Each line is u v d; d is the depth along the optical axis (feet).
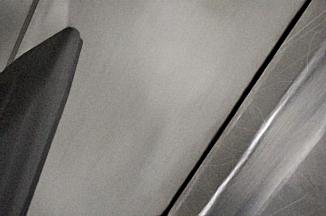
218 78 0.880
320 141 1.315
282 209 1.397
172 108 0.832
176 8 0.652
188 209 1.091
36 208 0.736
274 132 1.014
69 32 0.384
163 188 1.043
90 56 0.593
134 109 0.747
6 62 0.506
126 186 0.907
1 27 0.473
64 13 0.518
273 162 1.174
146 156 0.883
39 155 0.318
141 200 1.001
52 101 0.343
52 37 0.391
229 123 1.016
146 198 1.013
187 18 0.686
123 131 0.767
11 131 0.309
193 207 1.084
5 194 0.289
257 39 0.887
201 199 1.072
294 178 1.365
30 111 0.325
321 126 1.279
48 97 0.341
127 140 0.795
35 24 0.504
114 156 0.799
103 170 0.804
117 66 0.645
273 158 1.149
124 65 0.654
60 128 0.646
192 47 0.747
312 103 1.072
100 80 0.639
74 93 0.619
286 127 1.053
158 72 0.725
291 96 0.951
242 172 1.043
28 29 0.507
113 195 0.893
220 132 1.062
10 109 0.327
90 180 0.796
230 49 0.839
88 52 0.586
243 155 1.013
